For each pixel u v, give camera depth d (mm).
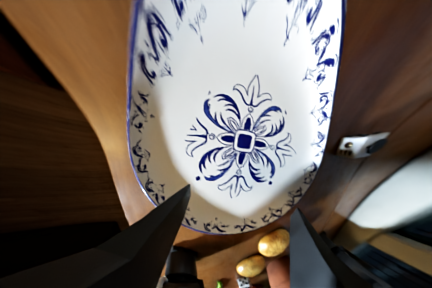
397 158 244
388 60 151
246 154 167
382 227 284
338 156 210
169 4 85
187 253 234
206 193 184
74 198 1043
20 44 657
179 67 102
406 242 267
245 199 202
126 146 137
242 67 113
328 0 101
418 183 250
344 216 331
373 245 299
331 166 219
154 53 92
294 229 79
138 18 83
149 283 55
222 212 204
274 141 165
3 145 828
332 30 108
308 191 237
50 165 897
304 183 200
